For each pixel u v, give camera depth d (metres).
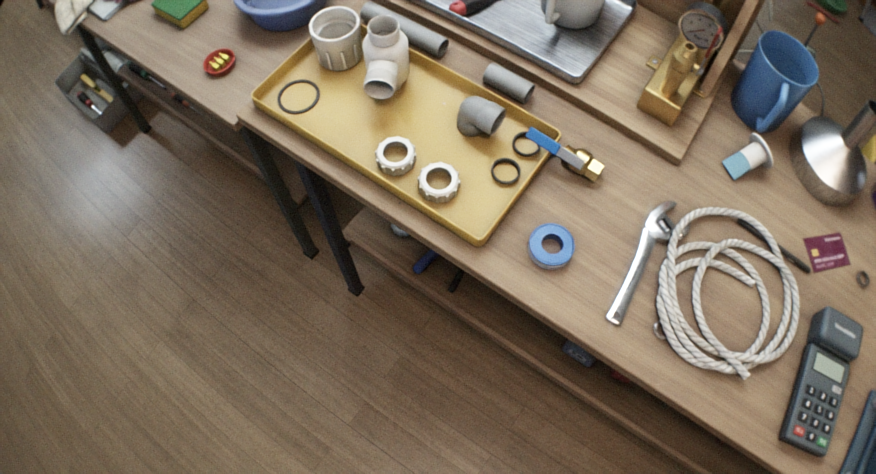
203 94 0.917
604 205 0.749
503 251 0.722
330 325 1.506
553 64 0.790
